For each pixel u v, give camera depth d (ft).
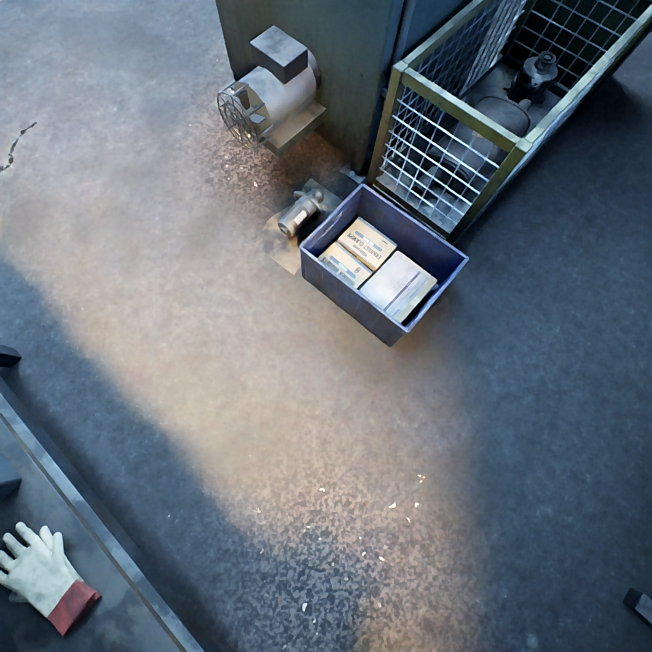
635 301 3.926
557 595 3.083
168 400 3.587
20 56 5.049
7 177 4.414
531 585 3.105
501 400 3.594
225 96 4.830
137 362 3.705
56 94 4.833
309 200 3.838
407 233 3.622
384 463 3.409
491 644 2.975
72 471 2.880
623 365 3.706
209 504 3.296
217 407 3.567
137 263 4.056
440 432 3.498
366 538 3.214
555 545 3.200
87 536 2.591
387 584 3.105
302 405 3.575
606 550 3.188
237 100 3.451
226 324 3.835
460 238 4.165
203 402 3.581
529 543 3.204
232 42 4.197
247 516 3.266
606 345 3.772
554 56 3.878
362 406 3.573
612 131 4.657
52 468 2.786
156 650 2.385
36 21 5.268
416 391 3.620
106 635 2.409
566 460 3.420
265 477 3.369
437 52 3.648
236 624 3.014
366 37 2.896
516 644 2.975
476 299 3.930
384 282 3.648
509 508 3.291
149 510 3.280
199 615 3.033
